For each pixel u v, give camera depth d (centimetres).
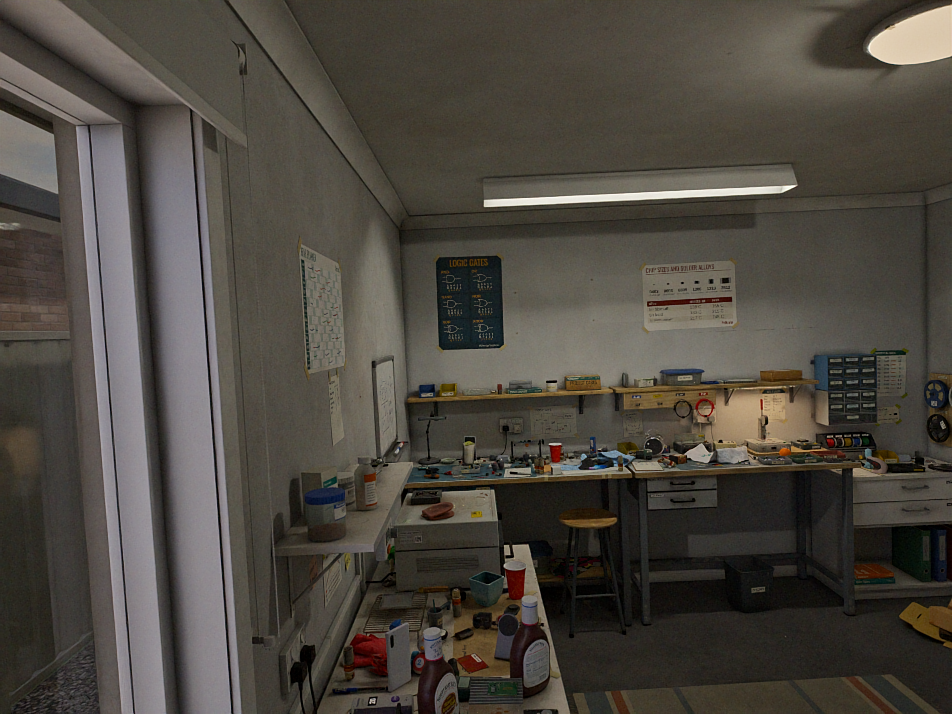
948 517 358.3
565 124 225.4
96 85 91.7
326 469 148.7
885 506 358.0
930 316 392.5
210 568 106.0
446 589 203.9
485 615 189.9
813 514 397.8
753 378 398.0
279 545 132.9
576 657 316.6
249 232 127.3
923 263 394.1
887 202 390.9
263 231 135.9
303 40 150.7
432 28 149.5
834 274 394.5
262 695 122.5
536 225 393.1
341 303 212.0
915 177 343.9
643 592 345.5
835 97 210.4
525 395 376.5
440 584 218.3
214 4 114.6
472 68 173.4
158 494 103.9
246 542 117.9
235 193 120.6
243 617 110.3
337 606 186.7
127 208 98.9
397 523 219.2
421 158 260.7
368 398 255.8
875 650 310.0
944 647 309.8
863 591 365.4
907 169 323.4
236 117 106.5
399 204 346.8
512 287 395.1
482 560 217.8
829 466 338.2
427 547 217.6
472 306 395.7
